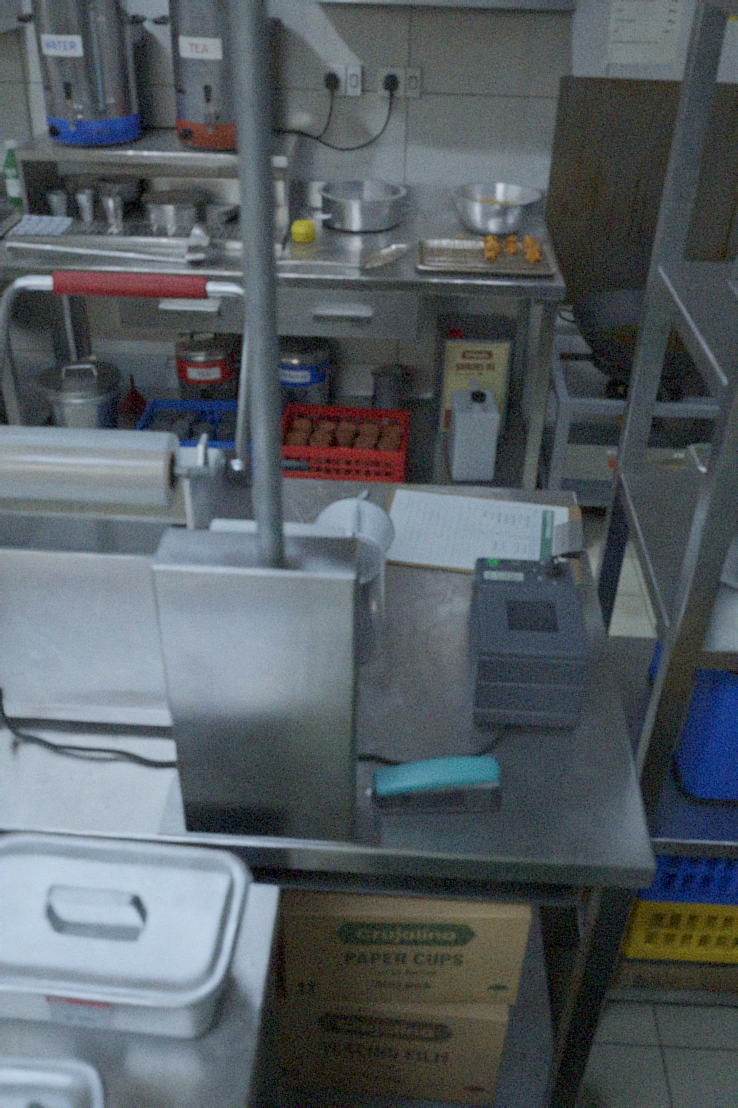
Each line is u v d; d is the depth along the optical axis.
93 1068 0.764
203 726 0.987
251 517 1.426
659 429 2.935
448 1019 1.365
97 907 0.889
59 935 0.865
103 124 2.824
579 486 3.154
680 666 1.287
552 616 1.216
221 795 1.042
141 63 3.017
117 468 1.042
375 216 2.926
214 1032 0.896
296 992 1.358
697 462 1.336
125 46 2.778
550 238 3.246
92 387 2.984
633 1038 1.793
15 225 2.988
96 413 3.027
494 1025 1.364
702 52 1.293
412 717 1.245
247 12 0.644
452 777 1.088
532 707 1.208
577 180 3.138
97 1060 0.872
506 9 2.879
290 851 1.079
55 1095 0.748
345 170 3.164
